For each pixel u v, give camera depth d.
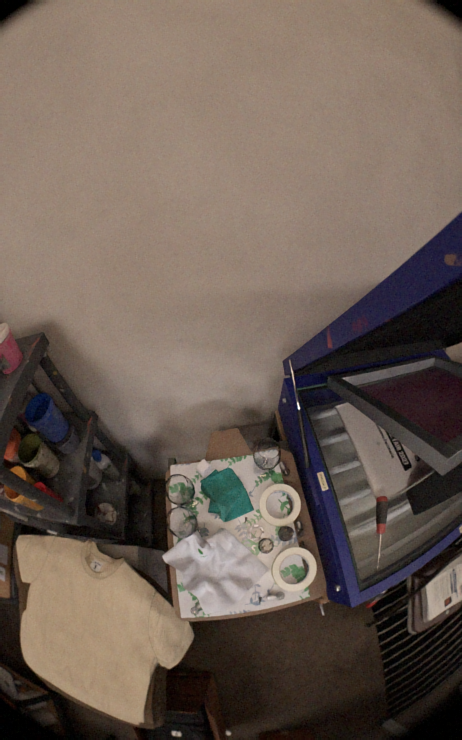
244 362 0.834
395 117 0.308
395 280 0.242
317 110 0.327
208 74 0.260
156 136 0.343
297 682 0.511
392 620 0.679
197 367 0.815
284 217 0.512
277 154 0.404
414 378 0.715
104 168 0.363
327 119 0.341
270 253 0.575
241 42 0.205
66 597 0.367
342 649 0.633
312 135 0.372
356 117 0.329
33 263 0.454
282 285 0.646
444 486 0.353
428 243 0.175
